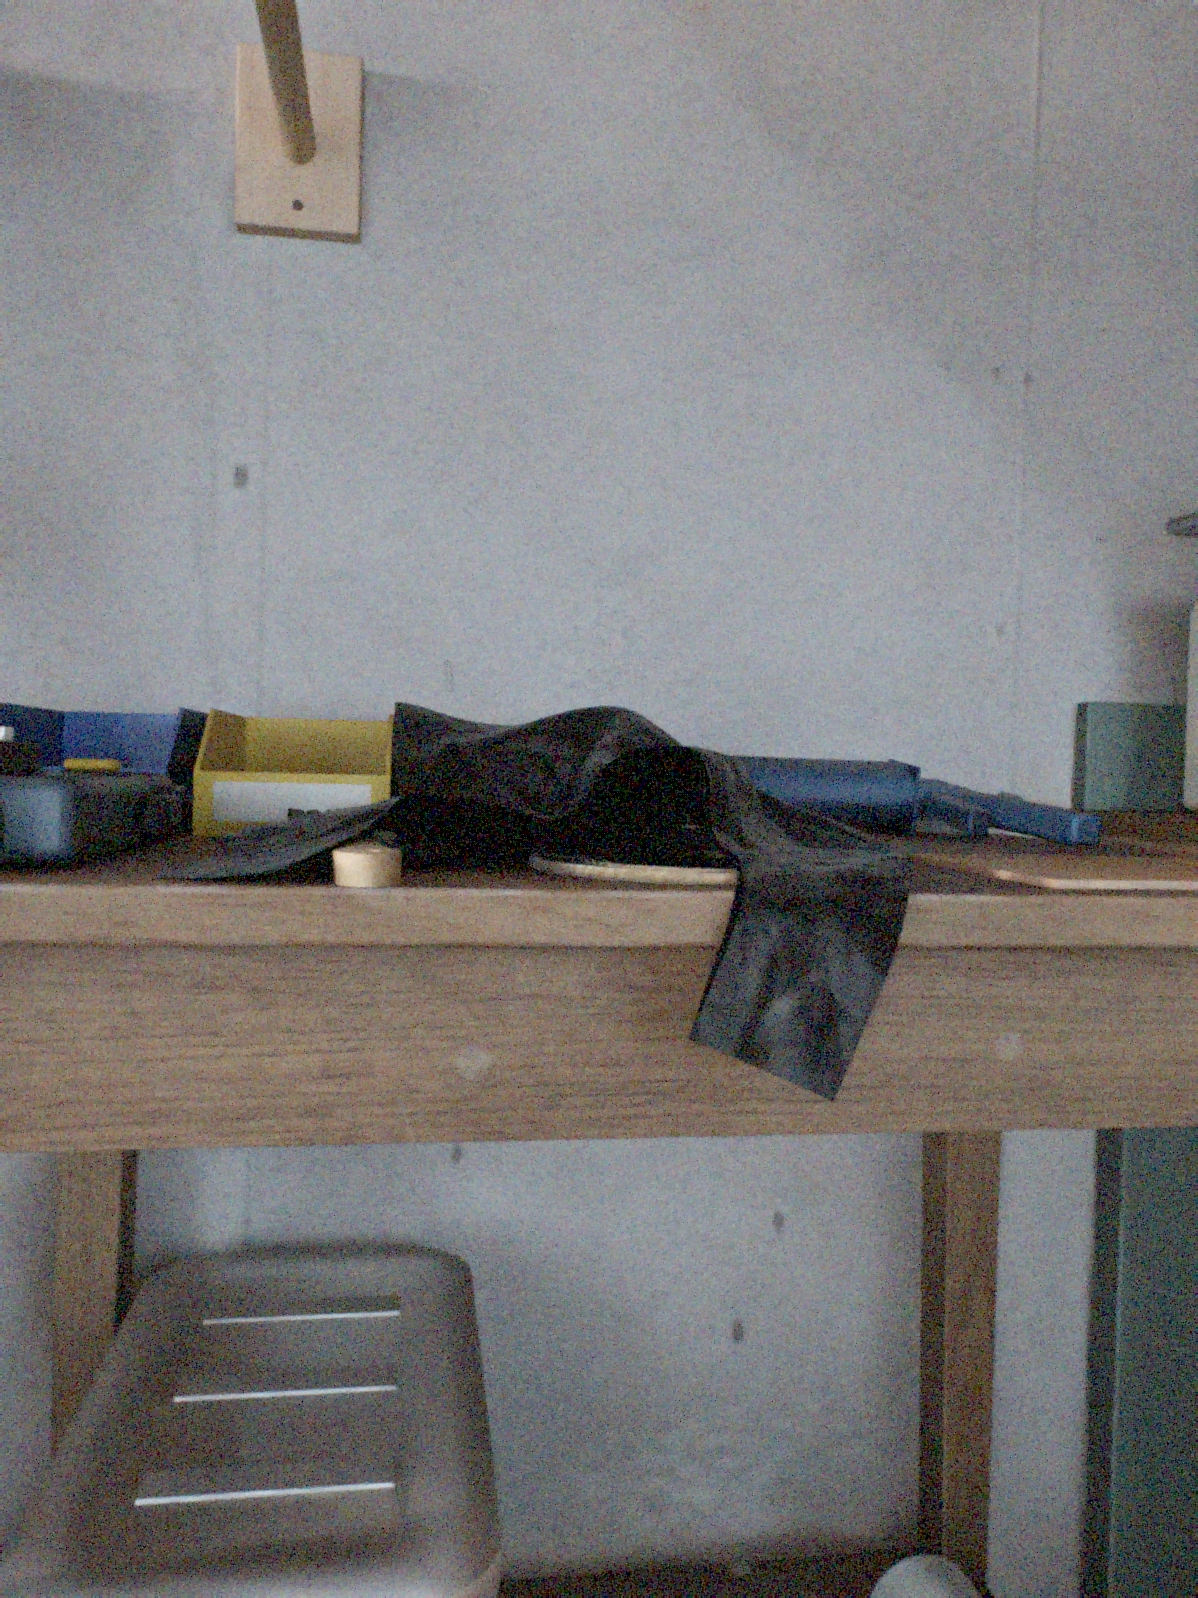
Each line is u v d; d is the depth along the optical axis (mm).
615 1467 952
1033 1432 1007
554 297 921
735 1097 494
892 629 970
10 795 463
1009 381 980
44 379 867
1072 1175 1006
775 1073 437
